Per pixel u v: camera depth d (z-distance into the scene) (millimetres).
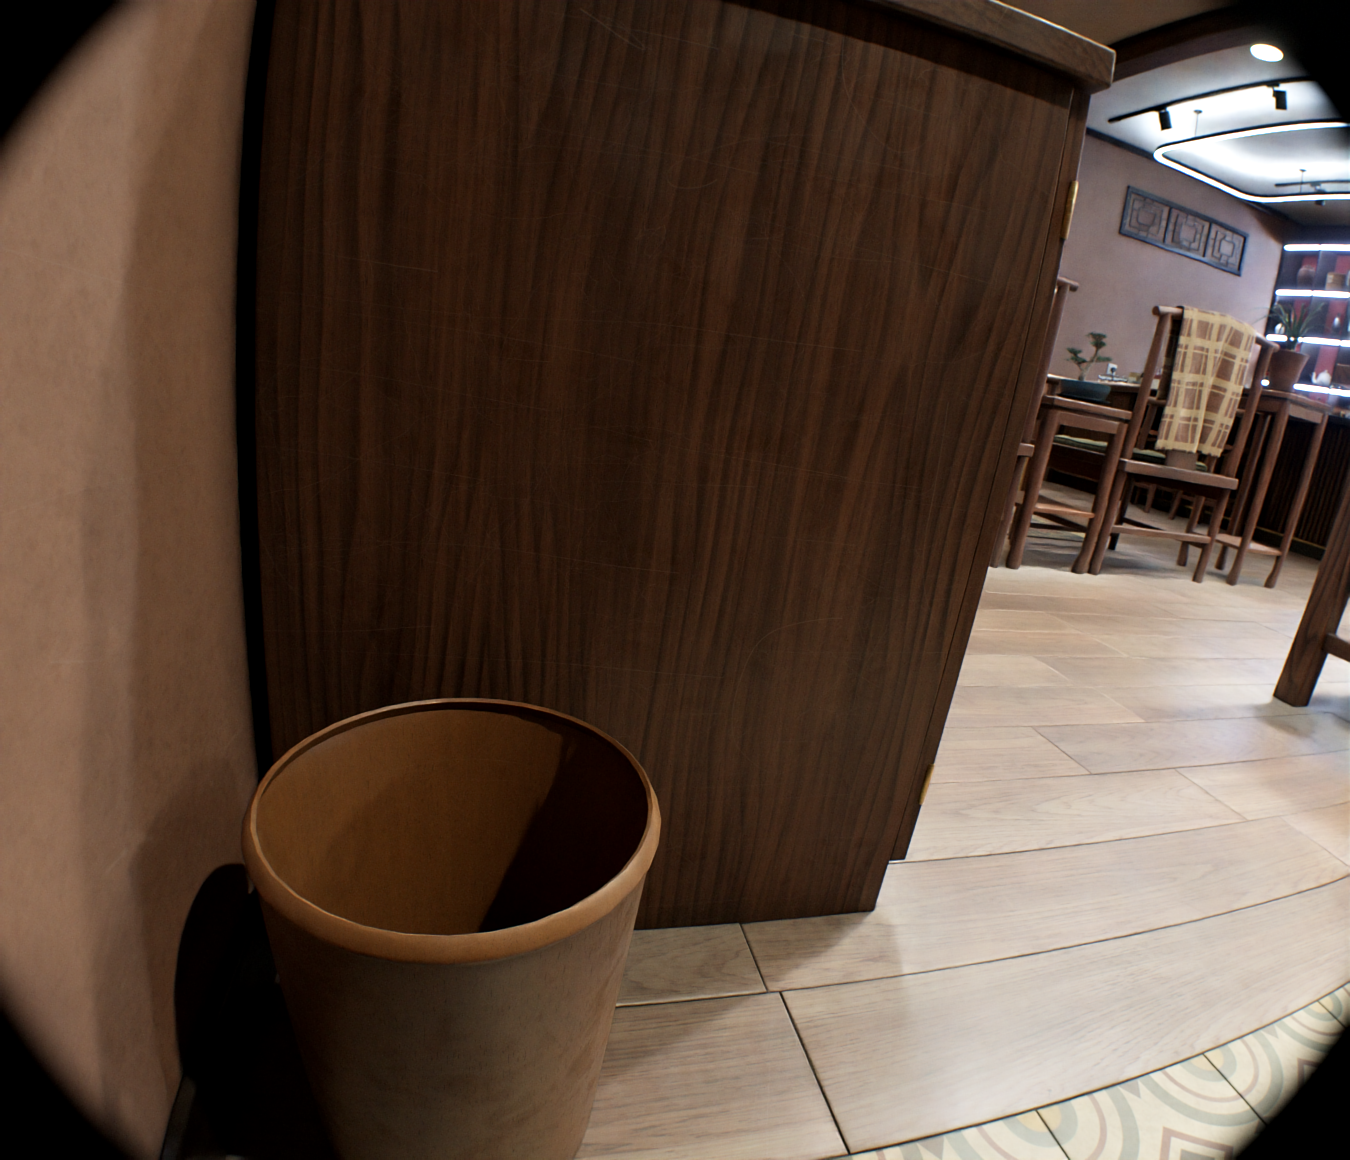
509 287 446
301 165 396
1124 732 1187
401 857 480
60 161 218
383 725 450
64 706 262
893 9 430
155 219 303
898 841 680
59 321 239
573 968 320
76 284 247
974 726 1145
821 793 635
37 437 234
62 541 257
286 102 382
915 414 536
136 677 326
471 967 286
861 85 450
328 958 286
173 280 332
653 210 450
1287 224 5476
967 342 527
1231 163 4714
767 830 635
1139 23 3210
